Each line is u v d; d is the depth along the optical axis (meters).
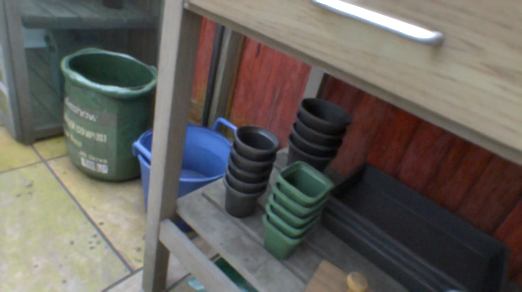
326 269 0.642
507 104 0.246
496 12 0.236
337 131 0.791
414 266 0.629
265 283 0.601
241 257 0.639
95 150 1.039
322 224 0.769
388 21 0.250
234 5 0.391
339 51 0.321
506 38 0.236
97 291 0.805
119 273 0.861
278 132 1.242
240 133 0.679
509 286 0.750
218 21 0.438
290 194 0.580
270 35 0.369
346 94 1.028
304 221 0.576
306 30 0.339
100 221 0.990
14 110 1.109
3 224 0.896
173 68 0.523
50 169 1.129
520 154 0.263
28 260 0.828
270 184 0.869
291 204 0.573
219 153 1.137
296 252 0.685
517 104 0.242
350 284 0.569
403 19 0.277
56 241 0.894
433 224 0.809
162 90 0.558
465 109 0.265
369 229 0.685
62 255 0.863
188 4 0.467
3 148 1.152
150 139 1.049
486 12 0.240
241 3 0.383
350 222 0.700
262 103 1.254
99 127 1.004
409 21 0.275
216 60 1.213
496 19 0.237
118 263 0.884
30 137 1.192
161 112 0.576
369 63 0.306
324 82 0.991
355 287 0.563
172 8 0.489
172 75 0.529
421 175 0.944
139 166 1.139
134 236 0.974
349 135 1.050
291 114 1.188
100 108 0.980
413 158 0.940
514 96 0.242
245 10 0.382
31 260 0.830
